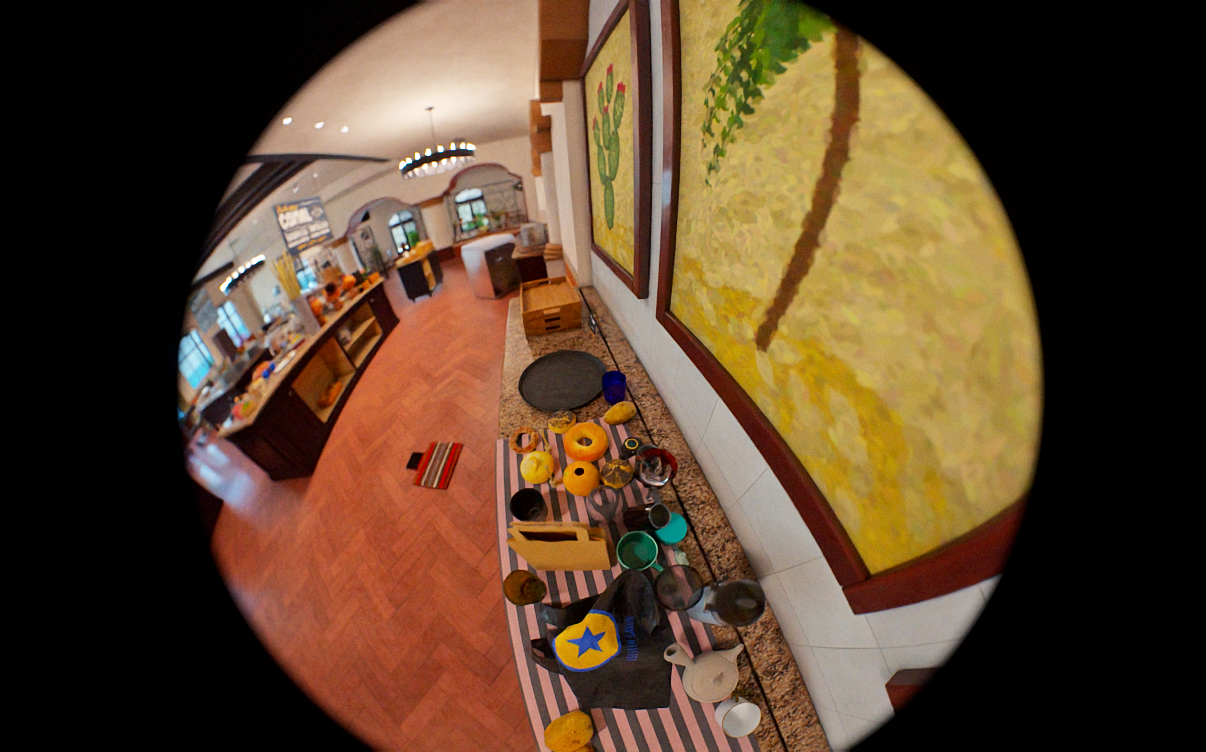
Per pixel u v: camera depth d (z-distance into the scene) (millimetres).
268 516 1018
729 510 590
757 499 470
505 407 922
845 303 209
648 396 941
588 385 988
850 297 200
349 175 3478
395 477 1605
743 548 534
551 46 522
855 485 224
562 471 728
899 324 150
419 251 3939
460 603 1026
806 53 80
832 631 230
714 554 533
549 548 413
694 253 481
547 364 1093
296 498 1266
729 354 461
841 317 219
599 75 551
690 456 750
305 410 1568
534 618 434
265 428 1014
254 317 4257
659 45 267
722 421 569
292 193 2261
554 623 400
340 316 2189
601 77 545
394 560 1137
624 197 745
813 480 296
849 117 100
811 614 289
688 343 577
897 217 115
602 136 747
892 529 163
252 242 2534
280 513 1097
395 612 889
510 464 744
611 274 1228
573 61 640
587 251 1581
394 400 2262
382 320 3252
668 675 329
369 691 435
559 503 655
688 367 685
